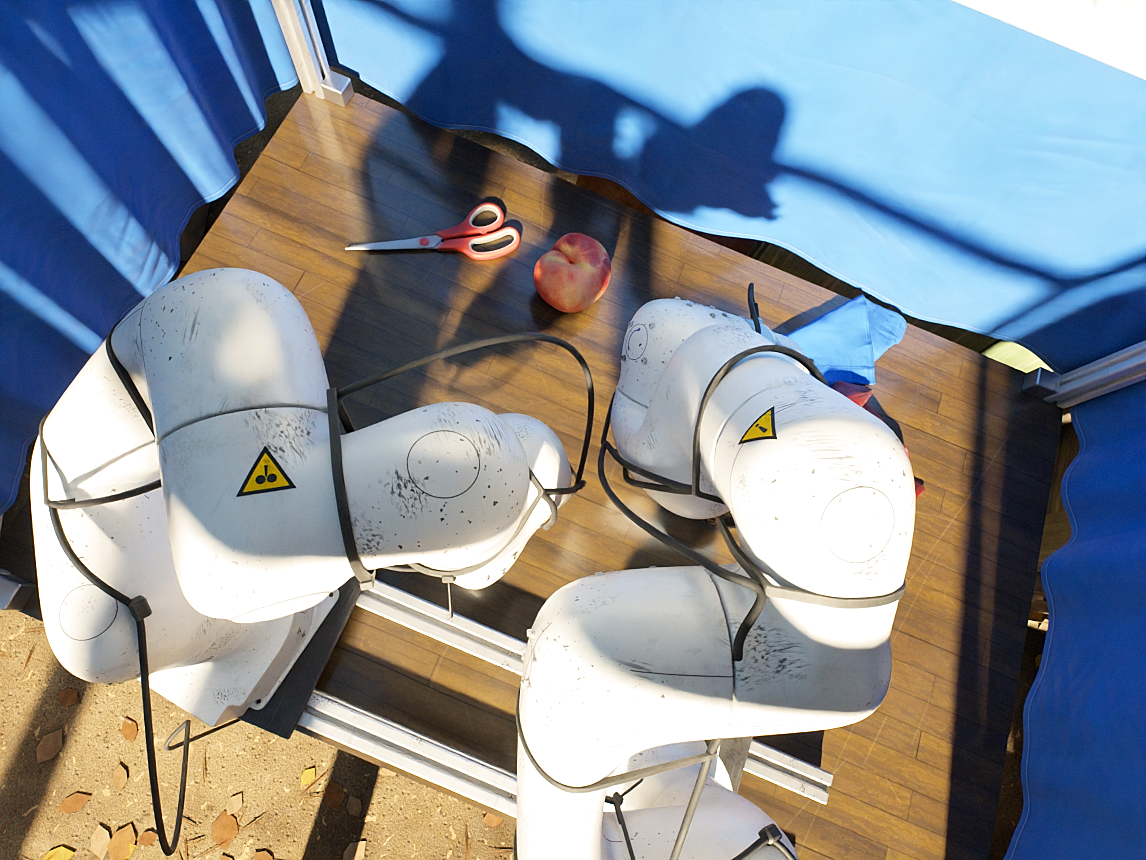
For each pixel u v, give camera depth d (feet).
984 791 2.378
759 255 3.730
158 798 1.356
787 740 2.354
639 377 1.612
